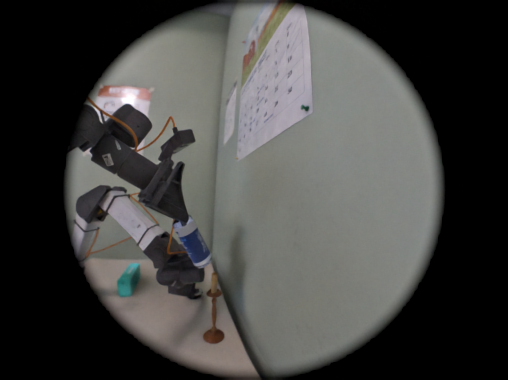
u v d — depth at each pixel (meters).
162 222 1.012
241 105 0.639
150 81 0.995
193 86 1.103
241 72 0.683
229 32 1.145
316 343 0.205
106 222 0.889
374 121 0.159
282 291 0.300
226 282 0.707
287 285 0.287
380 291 0.140
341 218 0.195
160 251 0.397
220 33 1.182
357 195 0.177
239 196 0.595
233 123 0.742
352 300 0.168
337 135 0.206
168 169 0.328
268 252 0.363
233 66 0.858
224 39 1.194
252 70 0.540
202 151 1.118
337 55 0.203
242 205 0.556
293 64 0.305
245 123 0.574
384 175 0.149
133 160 0.271
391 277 0.133
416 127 0.120
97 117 0.217
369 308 0.147
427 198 0.112
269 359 0.317
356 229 0.175
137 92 0.964
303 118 0.274
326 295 0.204
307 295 0.237
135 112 0.282
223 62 1.187
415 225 0.120
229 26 1.192
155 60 1.004
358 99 0.177
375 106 0.158
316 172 0.240
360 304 0.158
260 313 0.379
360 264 0.165
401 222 0.132
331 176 0.213
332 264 0.201
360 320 0.153
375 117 0.158
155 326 0.413
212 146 1.144
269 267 0.354
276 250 0.332
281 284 0.306
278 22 0.370
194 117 1.103
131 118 0.276
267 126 0.404
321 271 0.217
